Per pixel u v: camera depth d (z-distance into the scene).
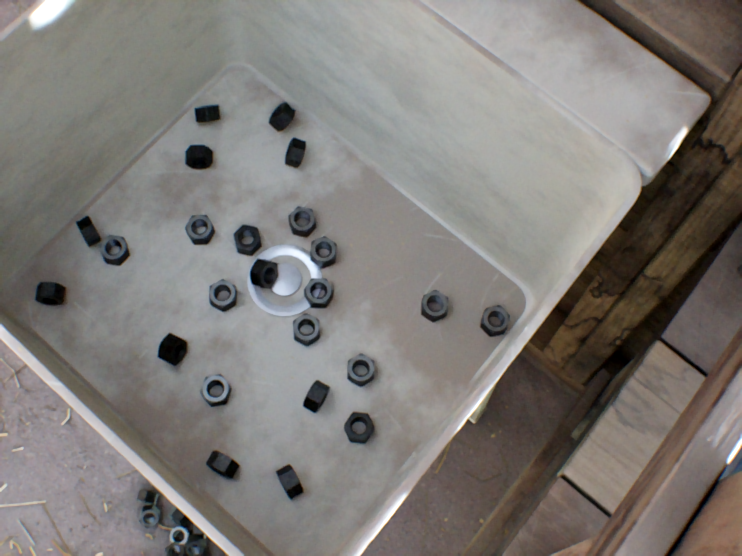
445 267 1.139
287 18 1.078
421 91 0.997
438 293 1.108
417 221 1.159
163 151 1.180
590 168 0.891
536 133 0.911
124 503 1.563
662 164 0.853
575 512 0.855
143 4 1.009
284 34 1.109
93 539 1.540
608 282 1.297
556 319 1.665
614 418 0.888
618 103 0.868
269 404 1.072
